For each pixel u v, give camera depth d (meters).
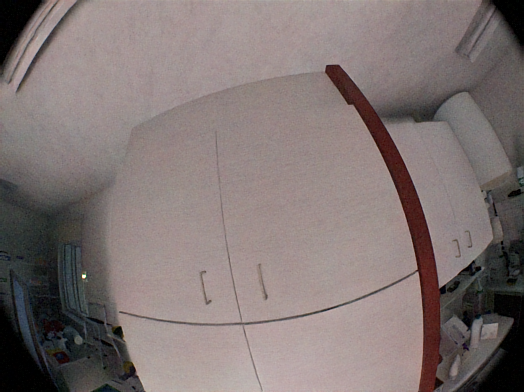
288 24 0.472
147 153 0.670
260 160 0.546
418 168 0.656
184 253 0.470
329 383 0.274
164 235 0.497
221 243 0.471
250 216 0.489
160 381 0.292
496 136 0.445
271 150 0.554
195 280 0.439
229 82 0.713
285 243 0.452
